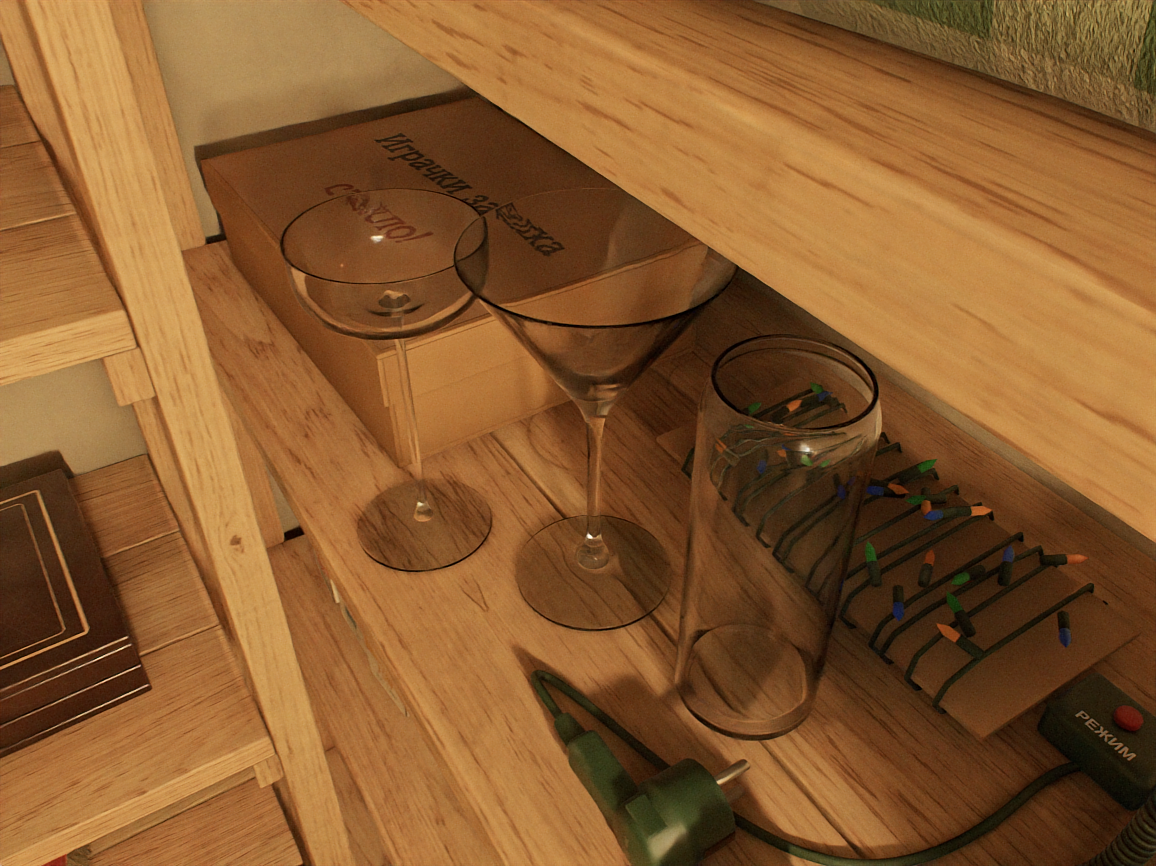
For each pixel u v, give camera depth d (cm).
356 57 82.3
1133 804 41.1
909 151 11.2
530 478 58.7
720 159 12.9
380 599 50.9
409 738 83.7
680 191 13.9
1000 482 57.9
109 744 67.1
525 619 49.8
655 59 13.6
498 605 50.5
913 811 41.7
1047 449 10.0
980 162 10.9
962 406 10.8
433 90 87.5
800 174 11.7
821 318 12.3
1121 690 43.9
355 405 62.0
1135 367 8.8
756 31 14.6
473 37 17.8
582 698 45.6
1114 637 46.3
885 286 11.1
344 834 78.3
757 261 13.0
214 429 52.2
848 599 47.3
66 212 54.2
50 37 38.8
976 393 10.5
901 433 61.5
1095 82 11.0
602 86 14.7
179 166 76.4
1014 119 11.9
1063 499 56.8
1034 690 43.9
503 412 61.3
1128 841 35.8
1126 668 47.5
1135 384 8.9
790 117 11.9
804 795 42.3
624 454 59.9
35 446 85.5
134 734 67.8
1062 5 10.7
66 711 67.2
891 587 48.7
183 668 72.1
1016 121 11.8
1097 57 10.7
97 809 63.4
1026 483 57.8
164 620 75.6
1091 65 10.8
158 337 47.8
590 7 15.5
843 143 11.3
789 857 40.1
